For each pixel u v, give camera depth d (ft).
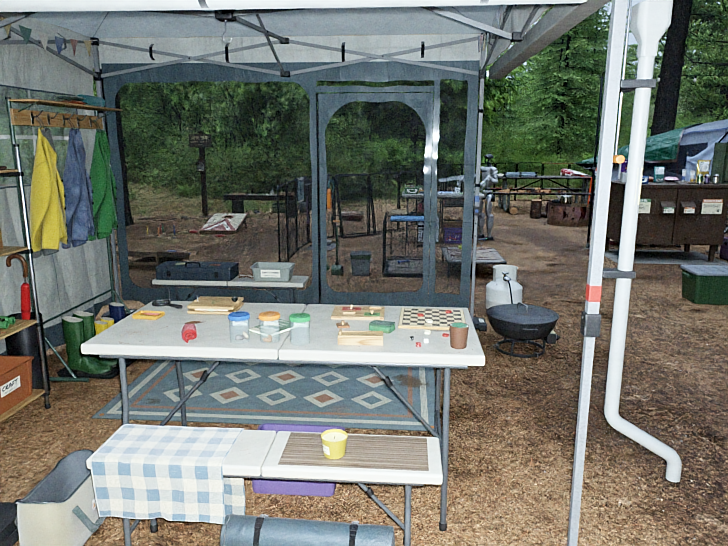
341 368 12.906
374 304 16.099
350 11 13.497
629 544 7.294
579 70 64.776
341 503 8.092
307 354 7.106
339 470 6.323
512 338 13.569
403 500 8.164
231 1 5.180
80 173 12.748
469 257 15.620
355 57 14.848
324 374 12.565
